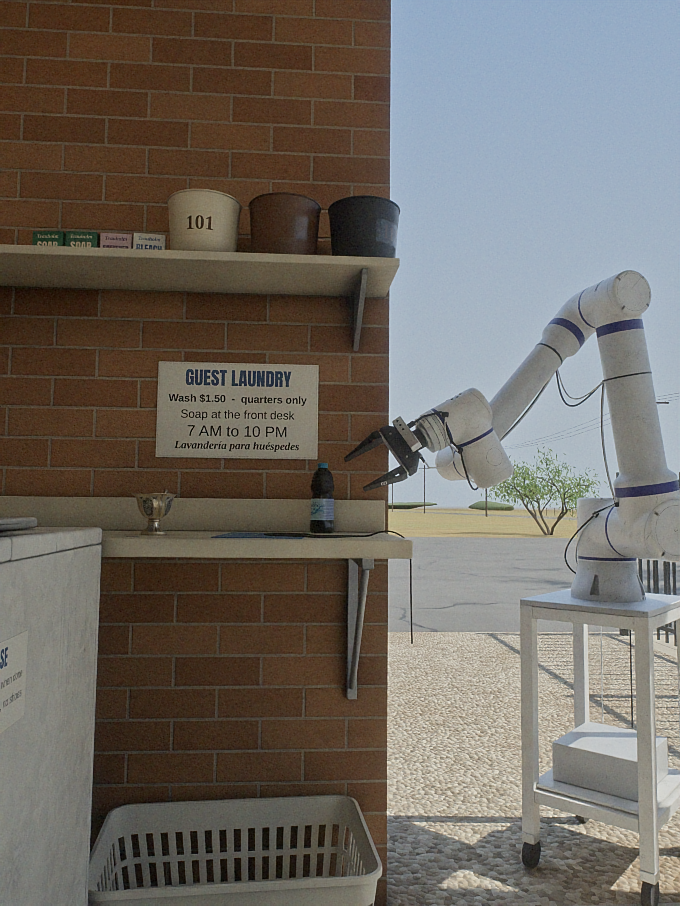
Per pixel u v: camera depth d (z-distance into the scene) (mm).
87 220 1789
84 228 1787
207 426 1762
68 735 1125
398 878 1848
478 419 1695
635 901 1752
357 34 1880
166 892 1281
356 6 1886
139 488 1743
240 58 1852
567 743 1954
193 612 1727
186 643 1720
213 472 1759
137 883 1667
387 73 1876
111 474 1741
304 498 1769
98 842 1458
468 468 1739
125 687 1702
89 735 1244
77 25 1830
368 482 1783
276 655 1732
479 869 1899
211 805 1666
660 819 1761
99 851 1456
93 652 1261
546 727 3143
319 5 1879
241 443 1765
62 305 1767
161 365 1767
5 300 1759
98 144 1808
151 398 1763
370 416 1797
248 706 1718
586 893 1786
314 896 1324
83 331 1766
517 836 2093
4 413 1736
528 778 1923
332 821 1695
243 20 1861
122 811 1630
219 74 1845
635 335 1818
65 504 1712
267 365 1786
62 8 1831
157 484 1747
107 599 1716
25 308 1761
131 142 1814
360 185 1846
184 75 1838
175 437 1755
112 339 1769
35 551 966
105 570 1721
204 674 1717
